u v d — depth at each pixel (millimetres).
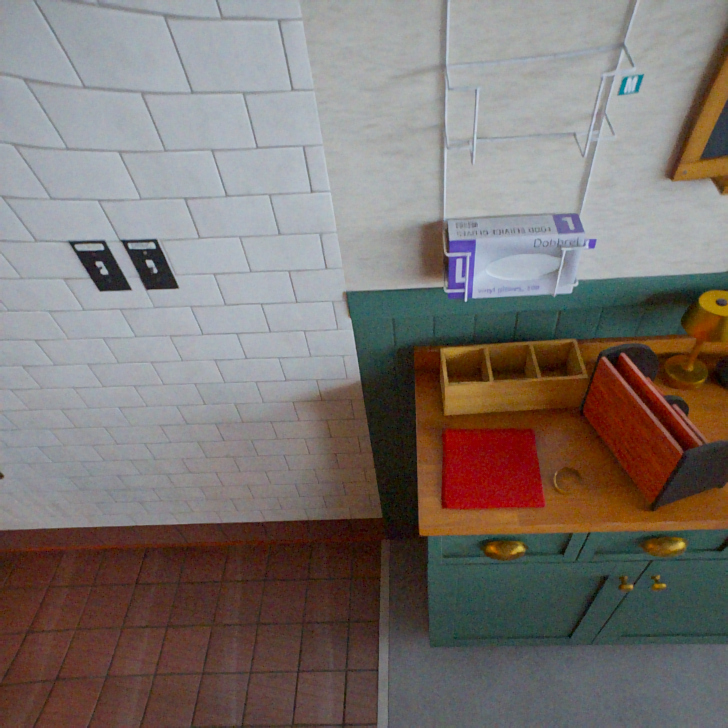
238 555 2030
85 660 1831
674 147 922
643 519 1033
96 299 1162
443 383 1173
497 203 993
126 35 813
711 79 850
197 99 862
